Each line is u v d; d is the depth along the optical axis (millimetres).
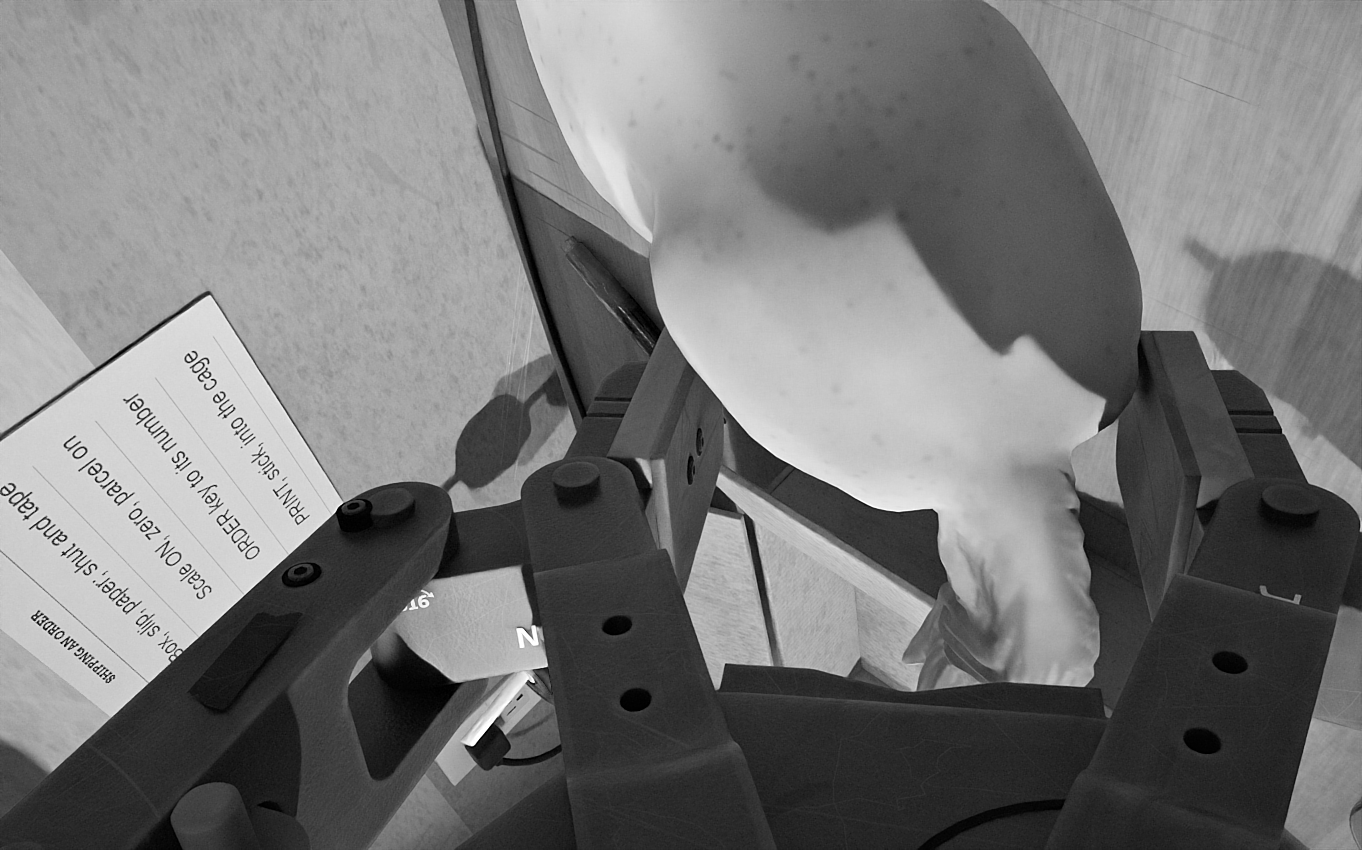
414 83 606
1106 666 464
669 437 134
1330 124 300
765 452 649
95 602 615
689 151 123
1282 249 335
